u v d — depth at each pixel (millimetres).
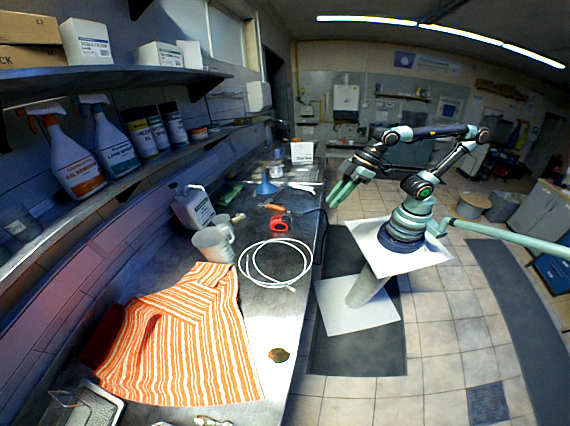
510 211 1631
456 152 409
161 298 478
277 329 426
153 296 480
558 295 810
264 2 1005
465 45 1489
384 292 1265
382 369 771
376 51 2217
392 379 701
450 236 1727
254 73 1372
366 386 689
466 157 2883
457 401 461
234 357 350
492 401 379
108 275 460
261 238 741
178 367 308
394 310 1123
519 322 772
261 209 915
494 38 965
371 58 2334
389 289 1294
